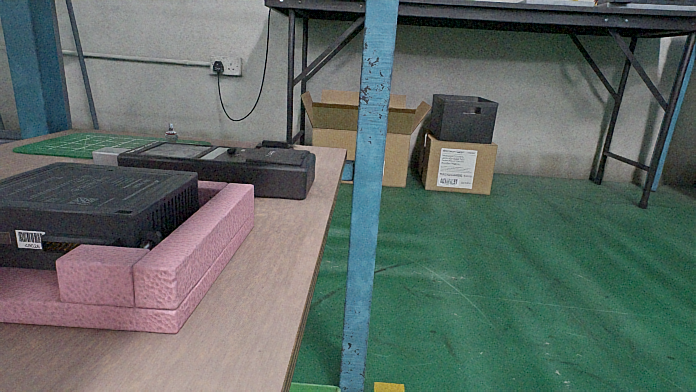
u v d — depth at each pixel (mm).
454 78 2213
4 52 2278
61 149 502
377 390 739
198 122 2337
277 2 1683
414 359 823
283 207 369
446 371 798
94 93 2317
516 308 1025
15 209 211
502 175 2301
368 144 591
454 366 812
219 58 2196
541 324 968
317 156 569
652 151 2278
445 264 1224
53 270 221
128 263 189
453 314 981
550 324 970
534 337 919
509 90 2219
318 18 2096
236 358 184
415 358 826
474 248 1346
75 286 191
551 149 2296
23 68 583
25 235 215
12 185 241
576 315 1015
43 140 549
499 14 1661
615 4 1636
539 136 2279
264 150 425
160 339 193
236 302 225
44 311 195
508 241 1420
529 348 881
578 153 2296
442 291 1077
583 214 1748
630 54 1729
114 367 175
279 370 179
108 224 211
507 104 2239
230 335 199
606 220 1695
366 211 620
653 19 1646
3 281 209
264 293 235
